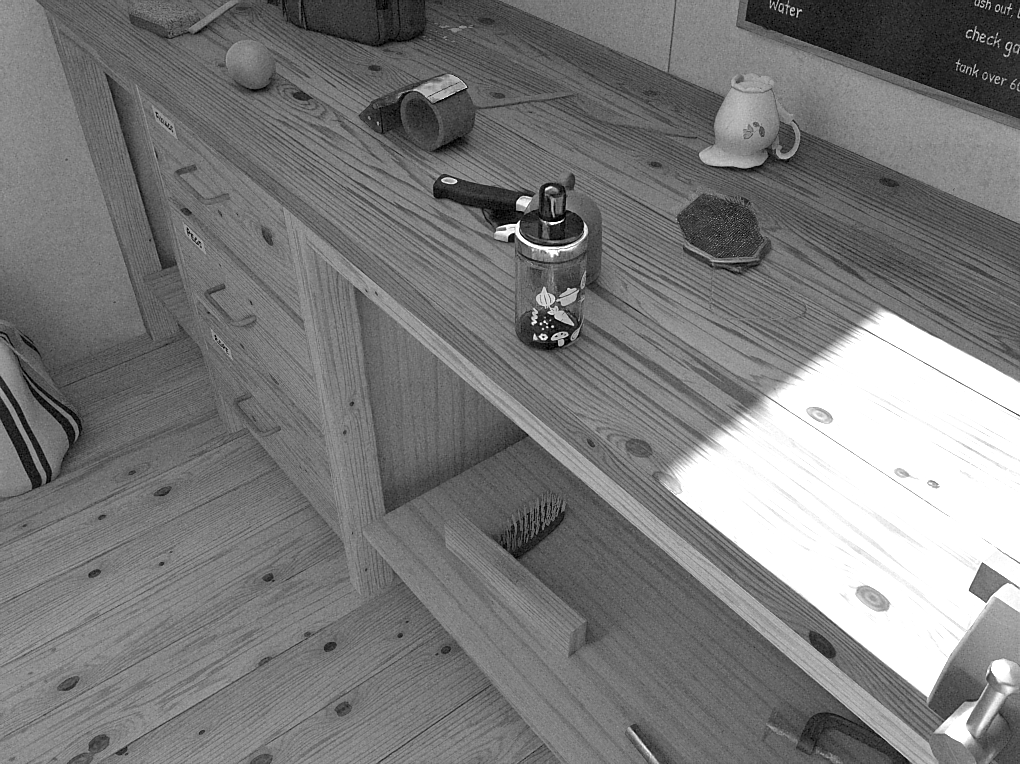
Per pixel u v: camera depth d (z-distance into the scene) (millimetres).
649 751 1322
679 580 1573
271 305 1497
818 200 1113
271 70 1341
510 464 1782
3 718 1595
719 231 1047
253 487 1999
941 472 774
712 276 978
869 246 1036
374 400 1586
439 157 1203
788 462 783
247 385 1821
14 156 1998
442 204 1112
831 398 845
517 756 1538
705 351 897
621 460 800
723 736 1361
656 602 1540
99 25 1570
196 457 2069
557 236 829
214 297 1751
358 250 1060
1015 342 904
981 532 725
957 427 815
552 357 891
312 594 1786
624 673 1440
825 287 976
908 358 887
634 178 1157
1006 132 1045
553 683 1428
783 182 1147
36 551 1870
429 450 1746
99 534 1903
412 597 1780
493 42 1501
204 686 1639
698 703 1401
